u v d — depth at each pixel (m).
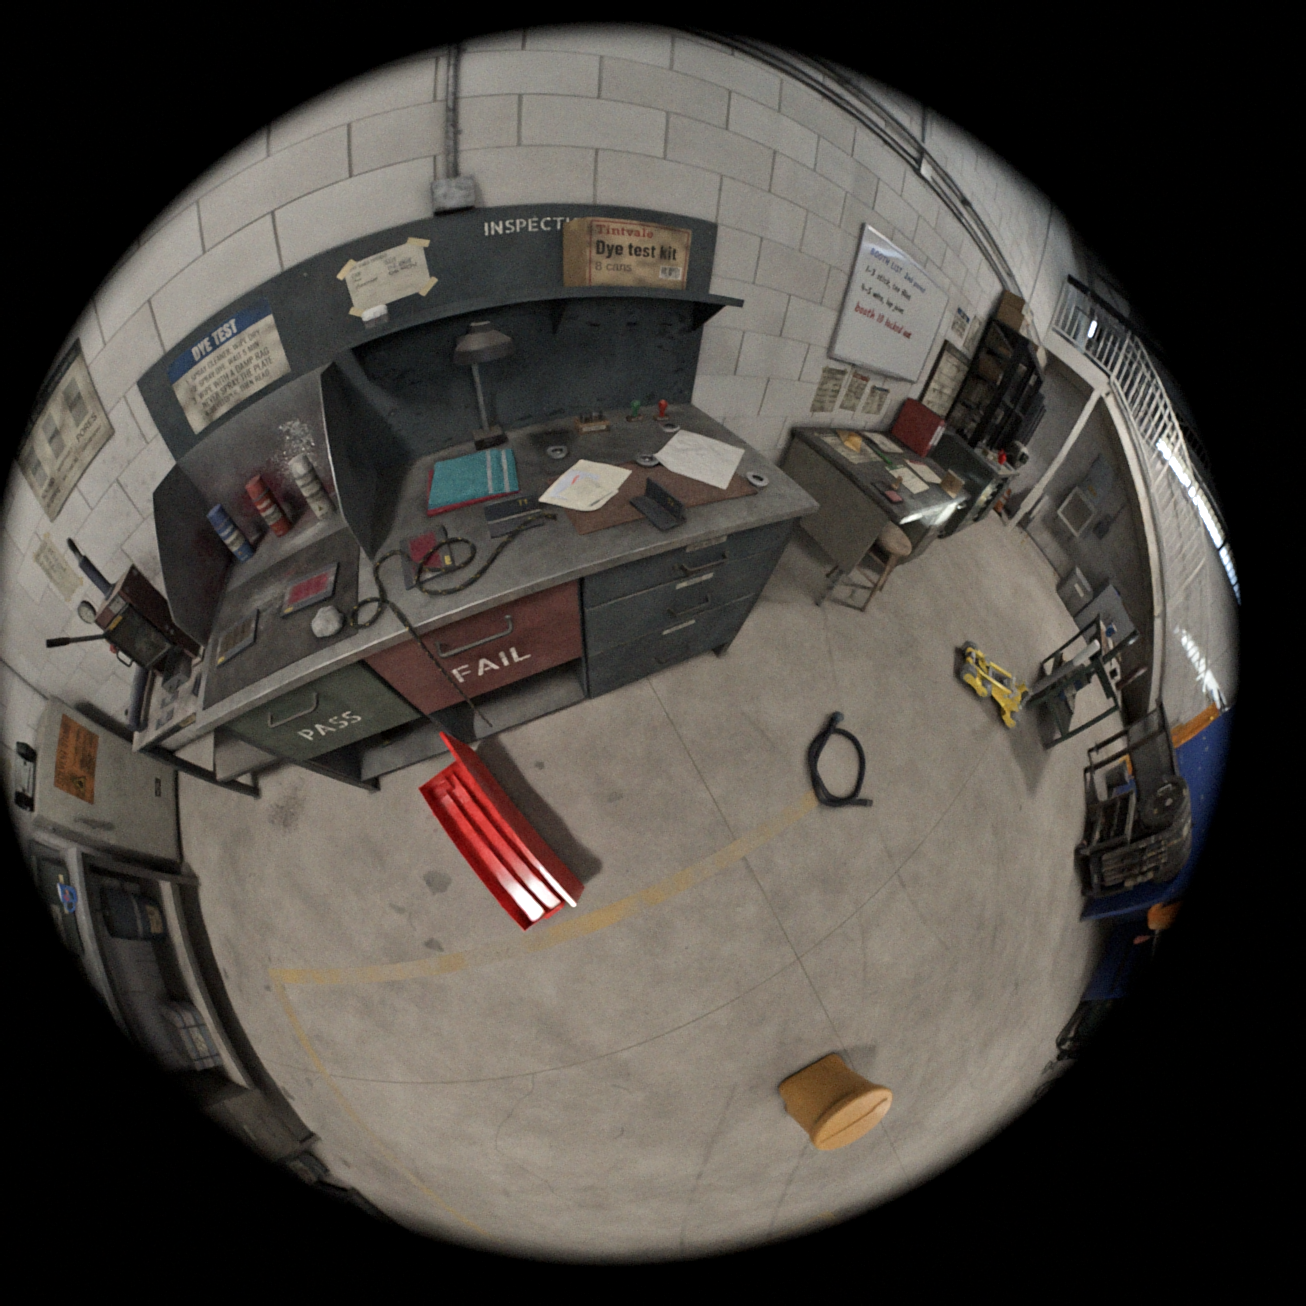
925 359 1.179
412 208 0.297
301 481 0.641
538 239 0.497
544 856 0.963
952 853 1.069
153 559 0.508
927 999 0.653
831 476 1.388
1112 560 1.438
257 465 0.610
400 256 0.395
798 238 0.585
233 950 0.614
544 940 0.994
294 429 0.613
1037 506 2.453
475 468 0.839
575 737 1.413
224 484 0.568
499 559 0.688
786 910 1.046
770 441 1.502
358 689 0.684
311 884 0.961
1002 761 1.291
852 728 1.447
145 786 0.687
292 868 0.976
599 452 0.911
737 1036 0.754
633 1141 0.422
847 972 0.855
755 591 1.178
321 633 0.563
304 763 0.828
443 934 0.963
